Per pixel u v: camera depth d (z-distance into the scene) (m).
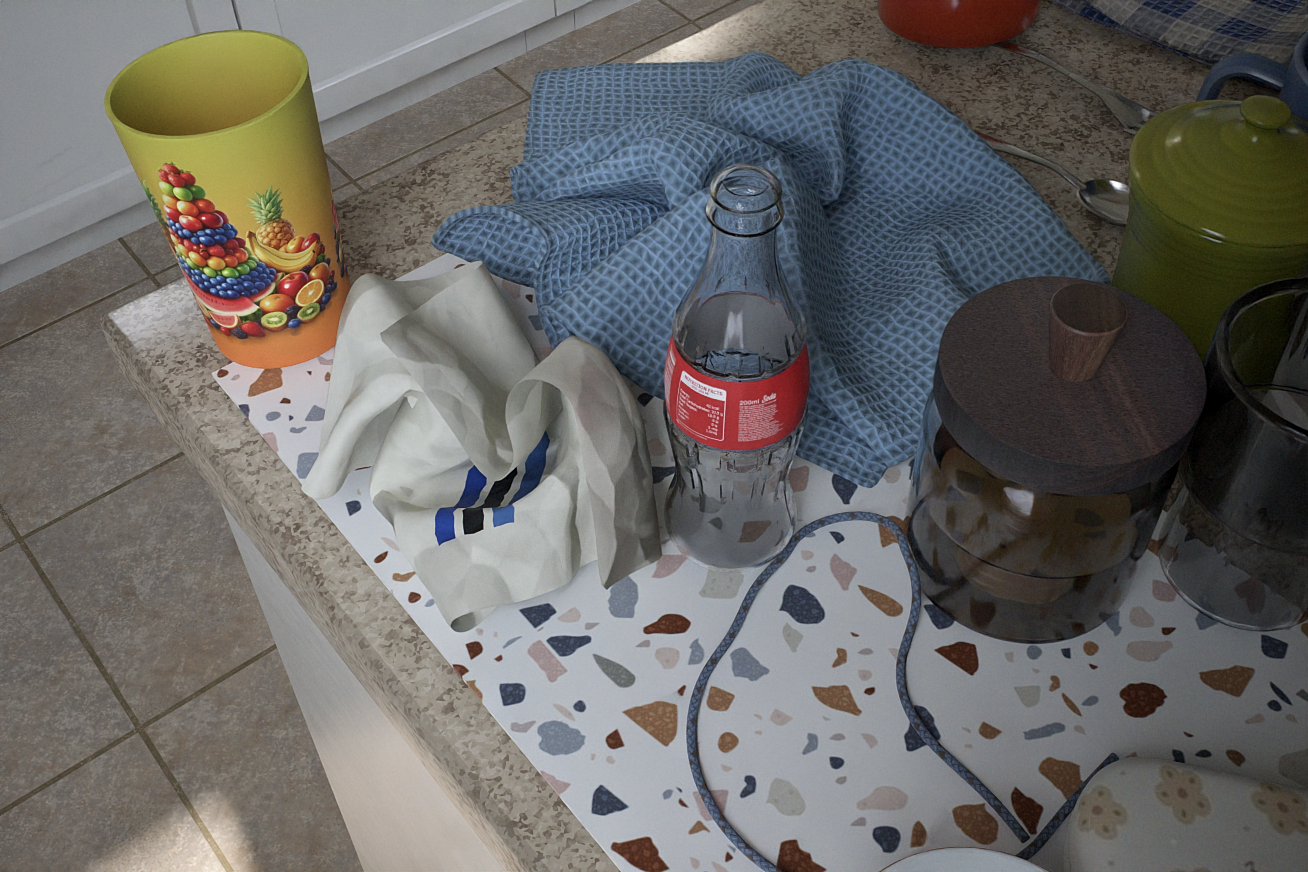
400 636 0.553
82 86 1.822
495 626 0.551
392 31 2.077
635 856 0.489
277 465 0.610
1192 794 0.459
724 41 0.809
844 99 0.683
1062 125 0.754
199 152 0.552
